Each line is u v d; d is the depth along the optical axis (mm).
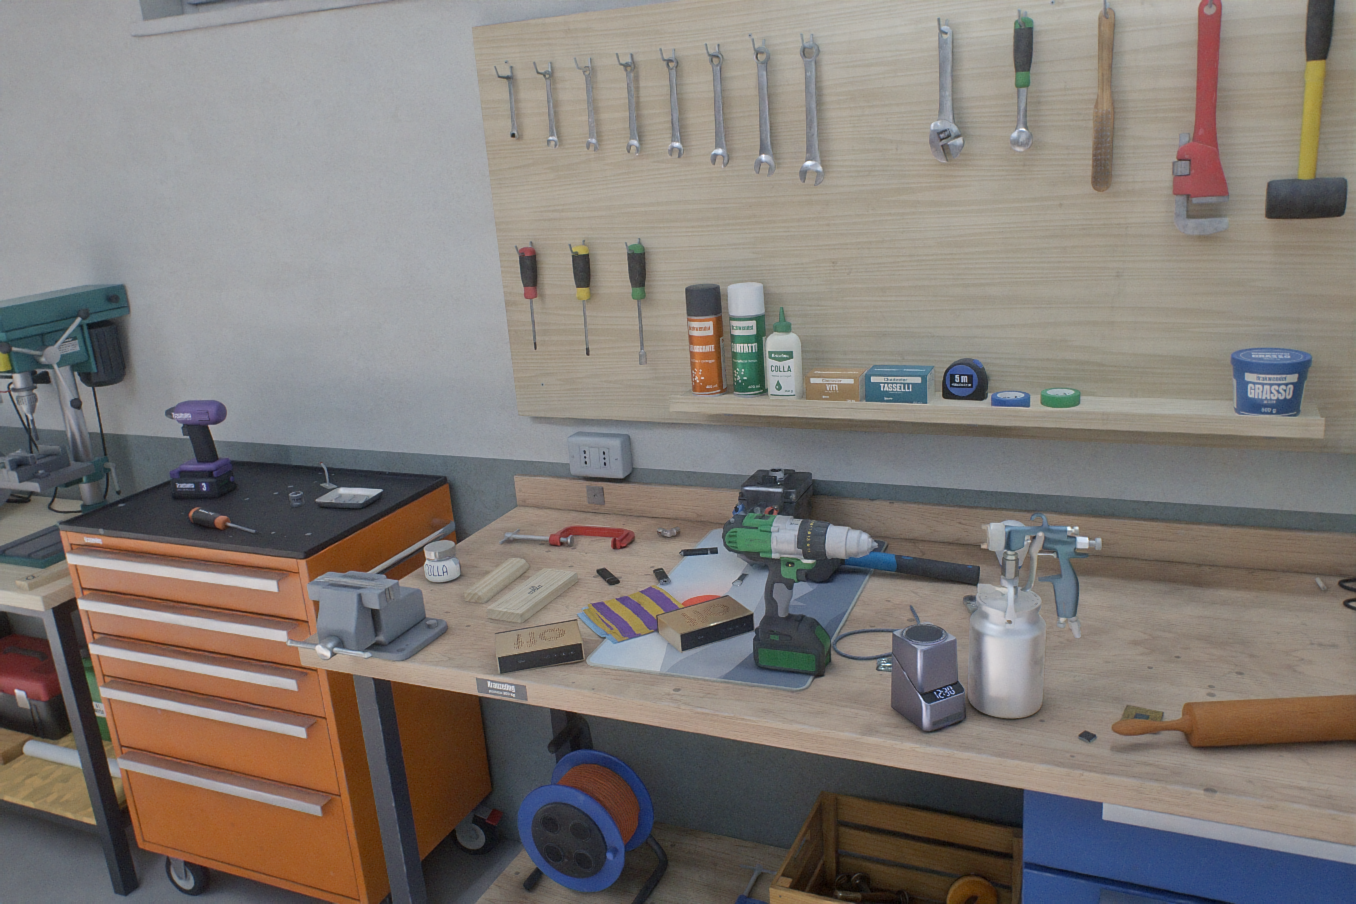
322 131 2375
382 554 2286
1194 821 1318
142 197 2646
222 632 2246
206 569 2171
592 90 2056
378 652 1756
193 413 2439
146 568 2232
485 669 1699
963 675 1571
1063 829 1429
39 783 2793
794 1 1860
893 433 2045
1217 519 1854
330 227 2441
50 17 2600
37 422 3050
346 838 2273
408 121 2279
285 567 2112
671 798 2511
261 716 2233
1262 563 1827
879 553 1910
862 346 1986
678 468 2255
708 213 2033
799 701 1536
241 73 2419
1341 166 1611
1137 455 1878
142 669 2389
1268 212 1619
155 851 2565
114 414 2911
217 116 2481
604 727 2532
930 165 1847
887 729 1451
